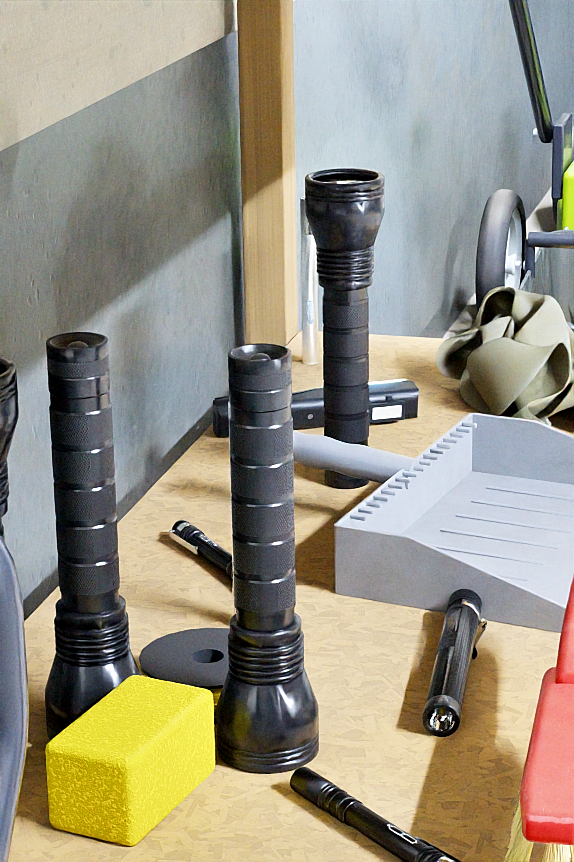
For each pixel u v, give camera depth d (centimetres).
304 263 181.3
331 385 153.1
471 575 132.4
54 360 111.2
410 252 265.0
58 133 148.5
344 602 135.9
